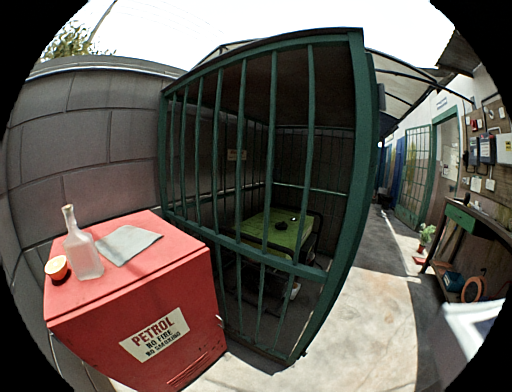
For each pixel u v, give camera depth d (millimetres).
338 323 764
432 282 835
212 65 364
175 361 303
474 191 541
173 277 309
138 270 268
